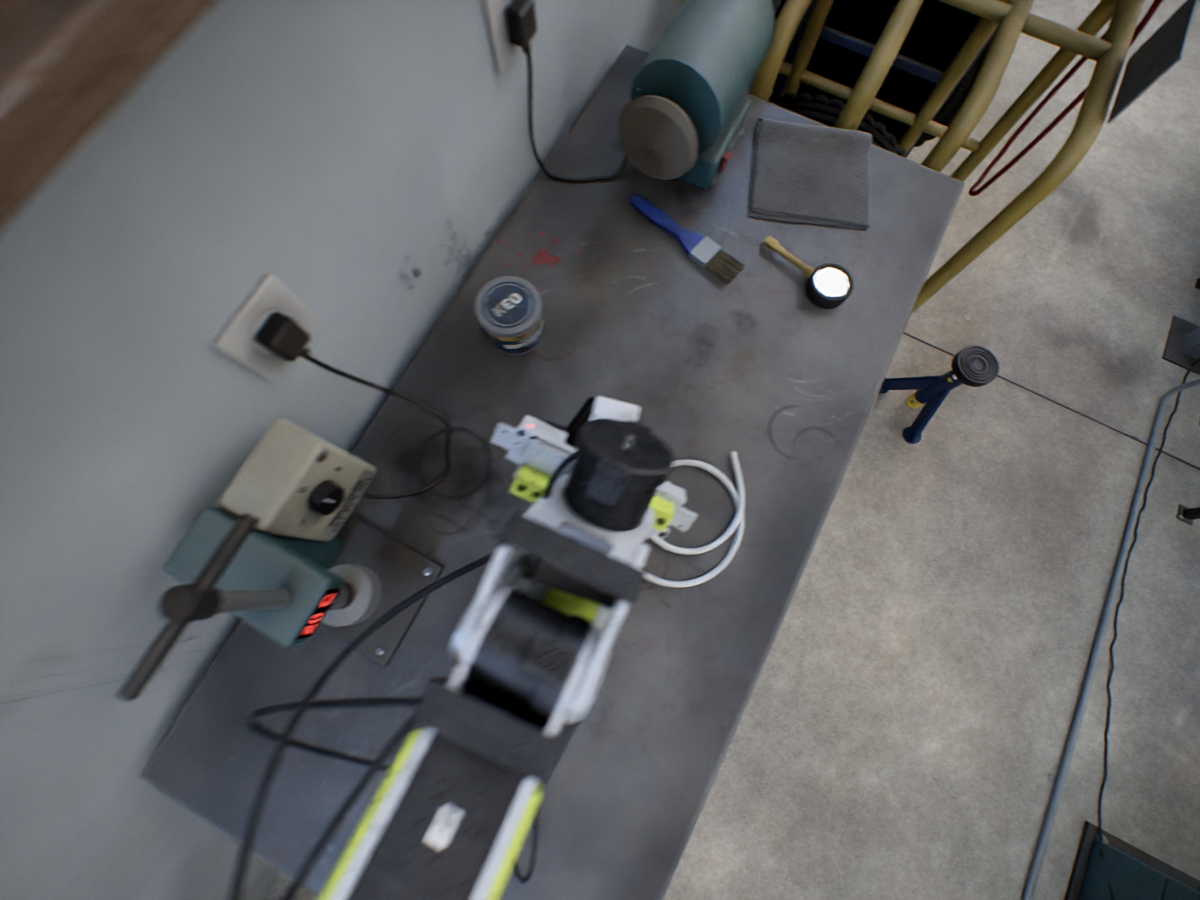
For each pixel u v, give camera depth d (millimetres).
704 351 726
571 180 792
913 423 1576
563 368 720
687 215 781
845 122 930
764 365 721
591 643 273
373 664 625
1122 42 844
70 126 151
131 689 331
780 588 647
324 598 459
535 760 247
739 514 655
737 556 657
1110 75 827
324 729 607
